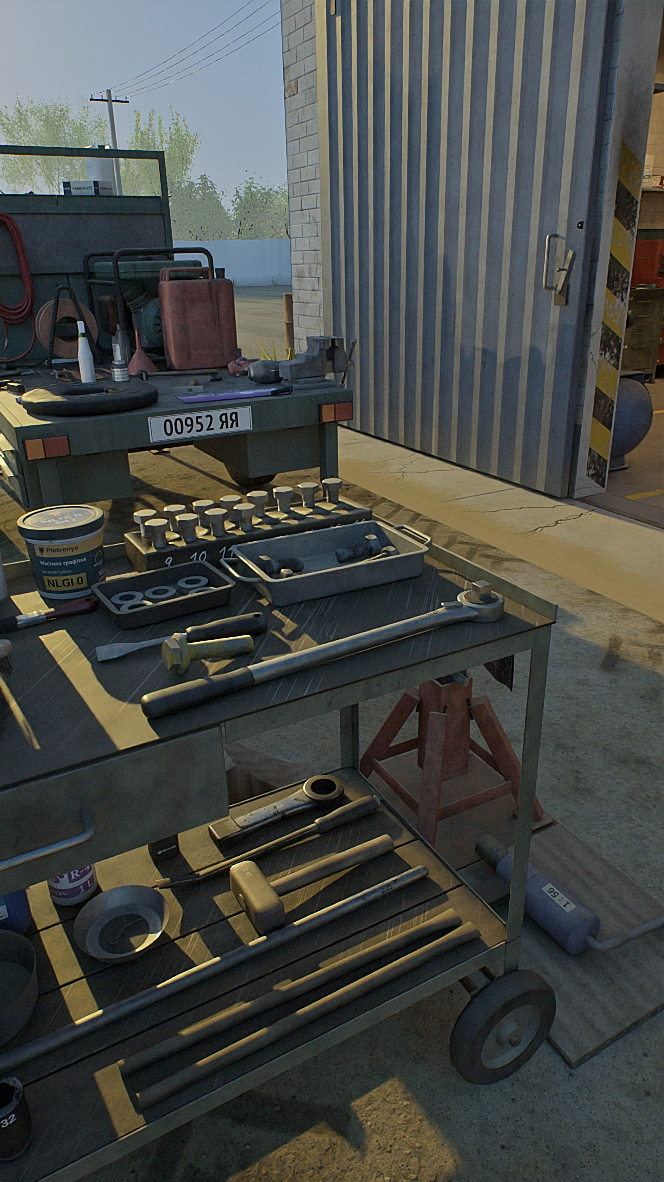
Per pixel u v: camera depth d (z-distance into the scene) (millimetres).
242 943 1241
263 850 1412
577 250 3754
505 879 1581
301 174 6114
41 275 4333
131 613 999
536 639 1019
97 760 769
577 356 3923
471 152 4246
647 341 7639
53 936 1262
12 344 4379
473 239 4384
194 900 1326
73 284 4426
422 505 4202
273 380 3352
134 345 4698
